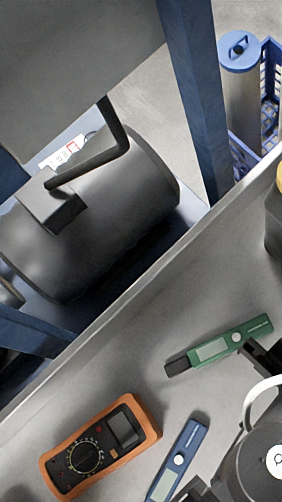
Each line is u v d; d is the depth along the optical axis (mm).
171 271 636
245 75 1220
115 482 606
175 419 623
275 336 647
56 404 628
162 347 644
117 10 435
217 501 351
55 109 461
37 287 863
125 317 626
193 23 463
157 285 633
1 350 949
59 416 624
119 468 610
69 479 577
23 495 603
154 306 656
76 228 862
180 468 595
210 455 613
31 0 367
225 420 623
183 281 664
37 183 815
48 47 407
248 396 362
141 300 627
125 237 921
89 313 1038
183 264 652
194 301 658
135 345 645
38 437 619
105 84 487
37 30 389
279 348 456
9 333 605
